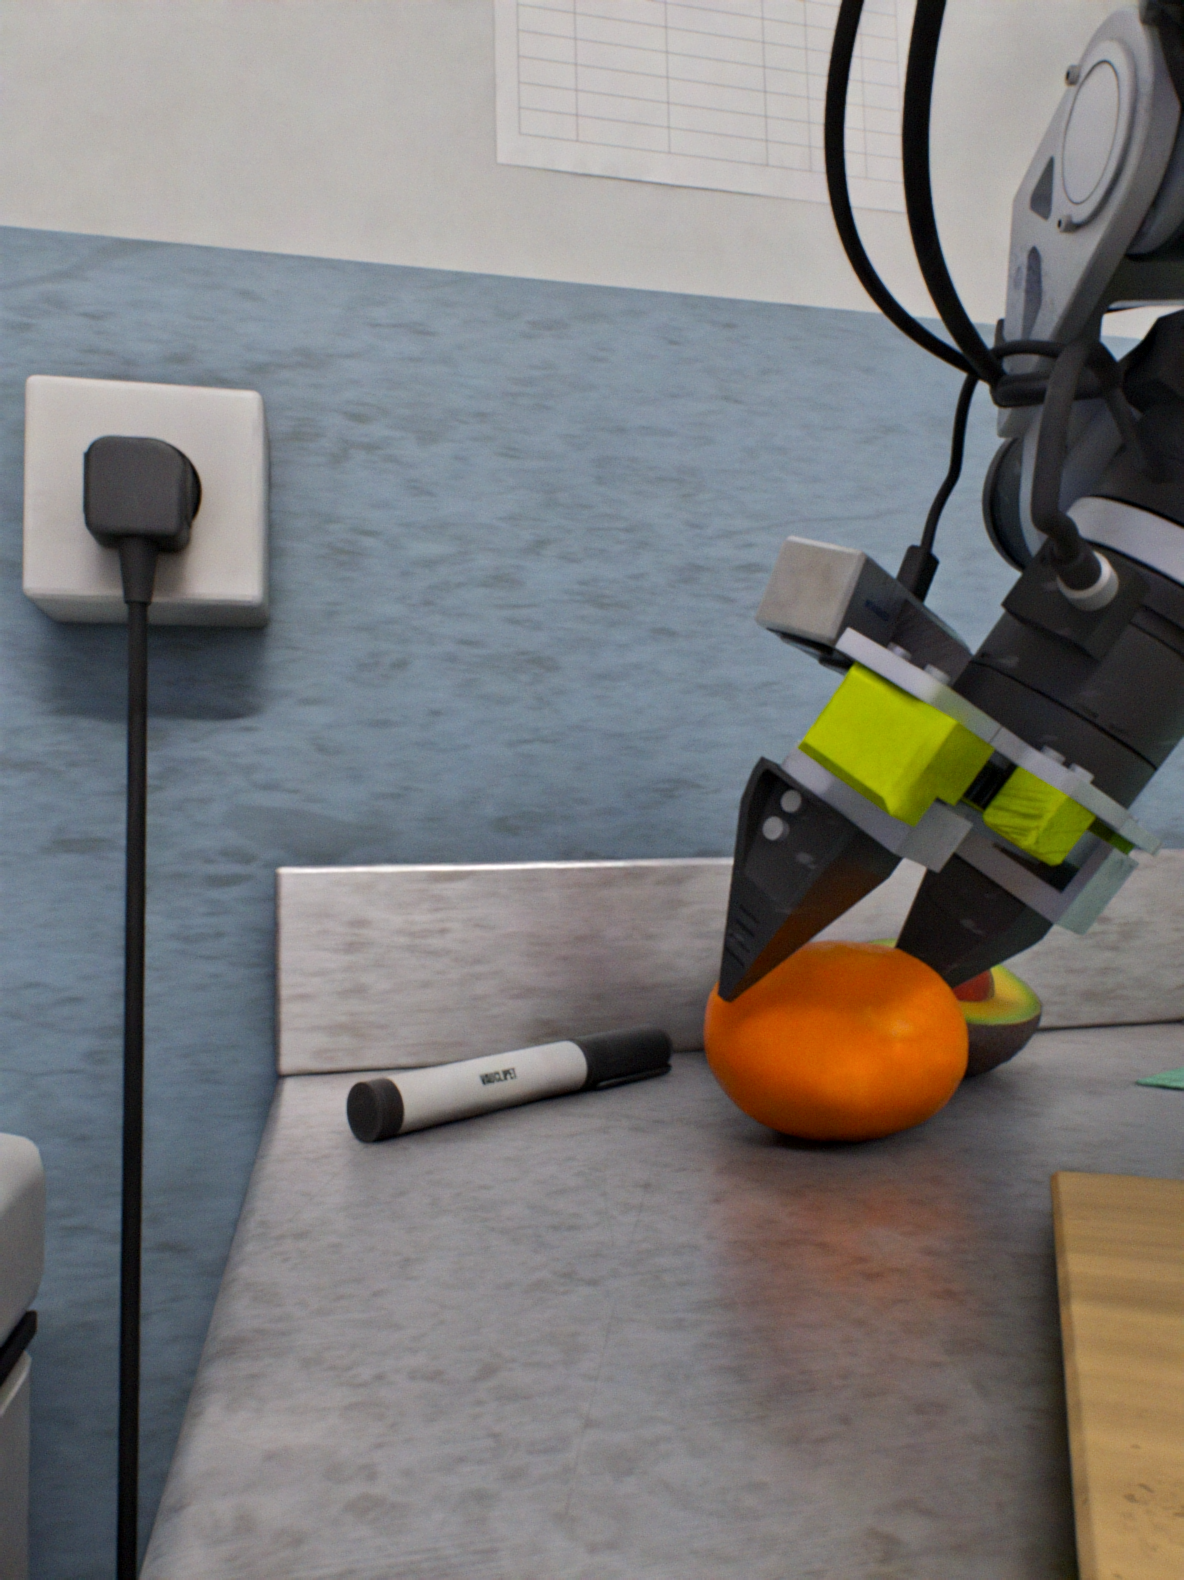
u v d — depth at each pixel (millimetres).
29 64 448
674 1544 124
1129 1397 134
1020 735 266
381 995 427
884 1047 275
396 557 467
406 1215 246
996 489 353
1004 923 322
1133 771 267
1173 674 258
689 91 512
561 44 500
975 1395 158
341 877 426
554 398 488
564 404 488
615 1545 125
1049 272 280
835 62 181
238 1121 437
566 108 498
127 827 381
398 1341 180
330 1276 209
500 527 478
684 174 509
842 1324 183
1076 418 304
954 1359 169
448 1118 329
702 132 512
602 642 485
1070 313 272
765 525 506
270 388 460
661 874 455
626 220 501
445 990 432
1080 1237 190
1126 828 314
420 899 432
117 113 455
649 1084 388
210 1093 436
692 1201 252
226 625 444
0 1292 293
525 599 478
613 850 479
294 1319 190
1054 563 233
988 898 327
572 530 485
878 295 231
